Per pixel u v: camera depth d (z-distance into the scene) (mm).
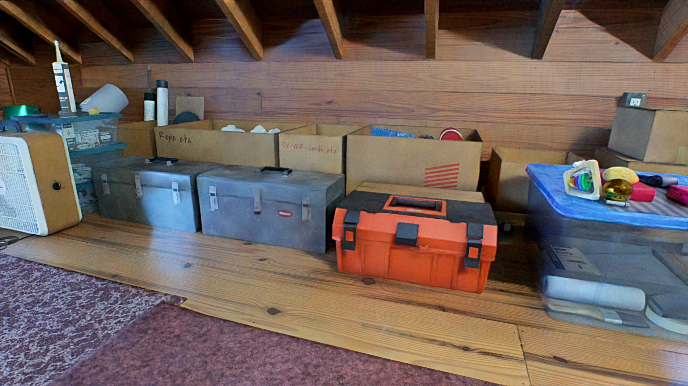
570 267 1050
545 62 1563
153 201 1407
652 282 935
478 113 1707
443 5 1591
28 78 2568
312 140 1462
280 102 2006
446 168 1334
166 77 2193
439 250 983
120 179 1431
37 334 800
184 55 2058
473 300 971
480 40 1617
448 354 773
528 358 761
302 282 1051
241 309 920
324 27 1637
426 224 998
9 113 2185
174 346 775
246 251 1240
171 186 1355
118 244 1277
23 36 2406
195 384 678
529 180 1310
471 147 1286
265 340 801
